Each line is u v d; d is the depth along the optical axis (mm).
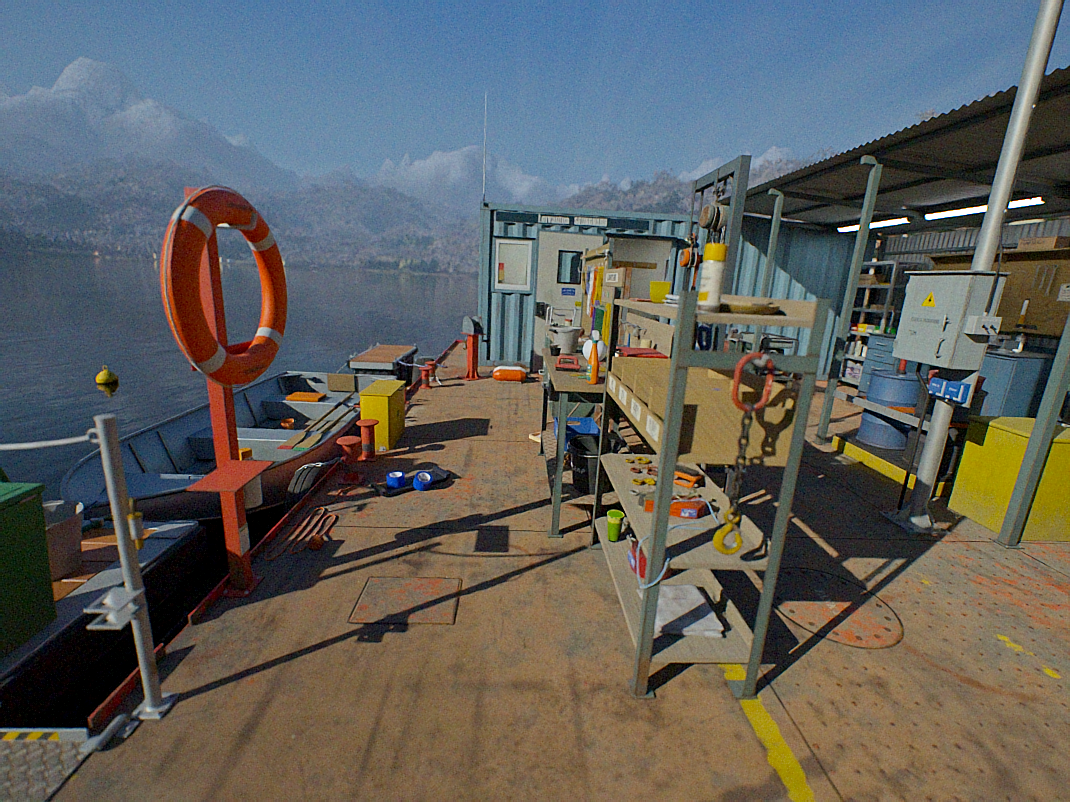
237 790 1274
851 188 5116
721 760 1425
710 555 1561
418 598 2055
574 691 1636
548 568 2327
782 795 1334
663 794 1320
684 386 1365
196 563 2502
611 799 1301
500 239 7043
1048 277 4898
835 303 7484
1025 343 5177
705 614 1763
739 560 1541
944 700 1681
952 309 2528
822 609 2124
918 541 2776
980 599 2264
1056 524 2829
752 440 1456
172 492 2944
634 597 1894
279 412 5990
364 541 2474
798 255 7314
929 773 1418
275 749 1387
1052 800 1359
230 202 1648
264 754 1371
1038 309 4980
